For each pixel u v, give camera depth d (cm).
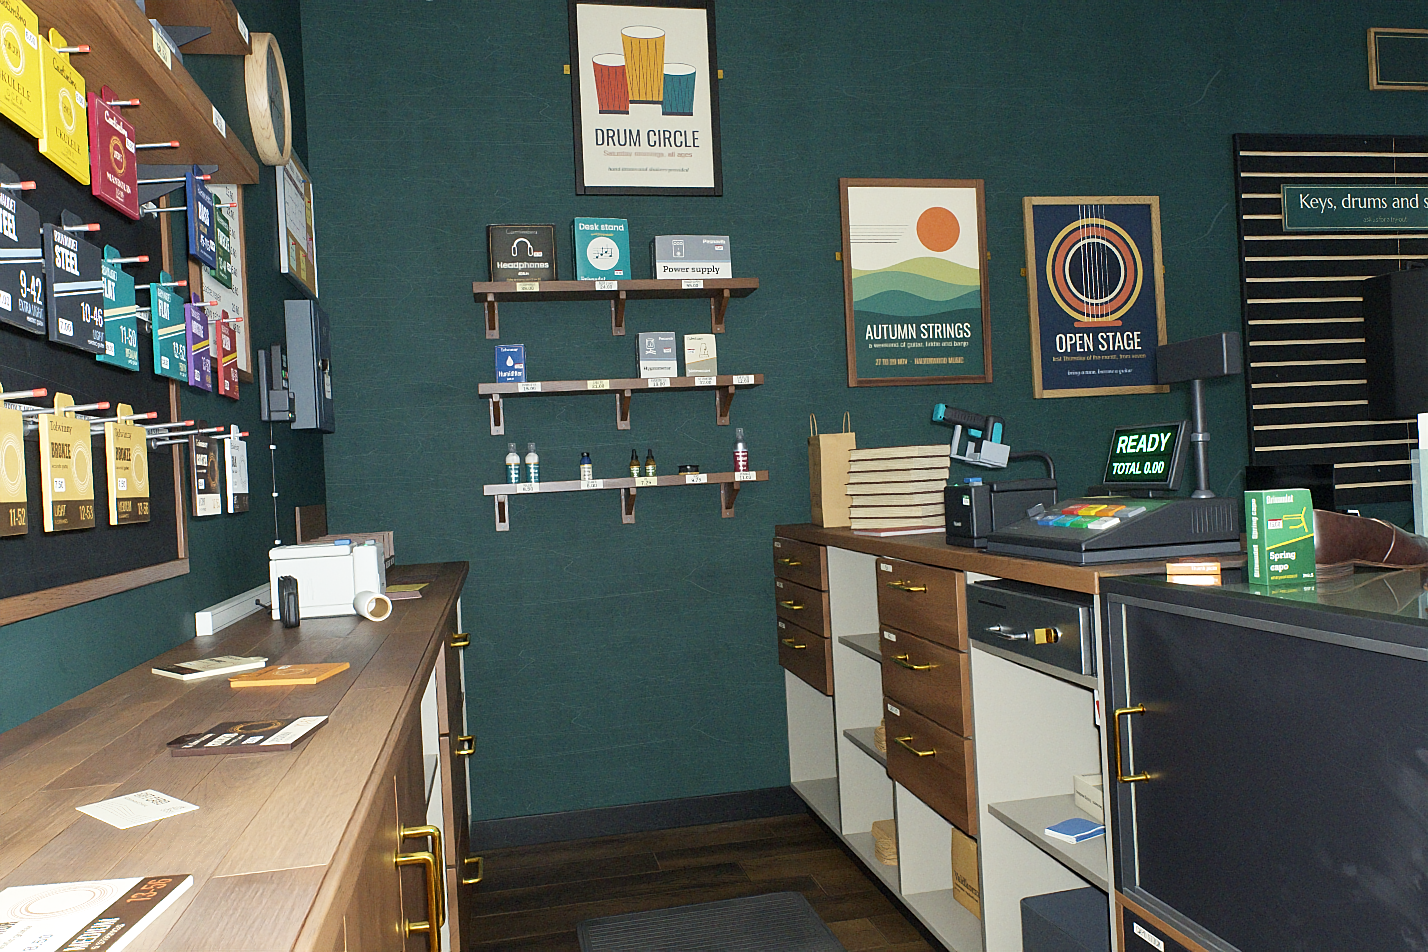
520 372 317.4
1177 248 375.6
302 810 76.3
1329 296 385.3
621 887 290.9
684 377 322.4
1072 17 368.3
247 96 238.1
